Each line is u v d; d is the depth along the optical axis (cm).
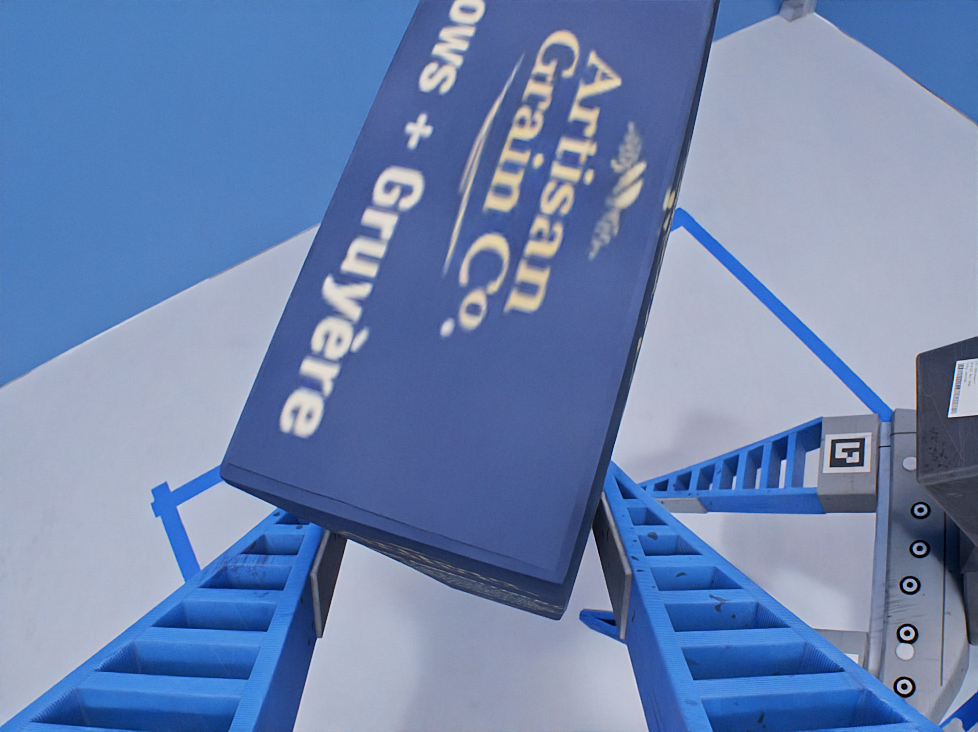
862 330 58.0
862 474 28.1
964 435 17.4
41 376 61.6
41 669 48.1
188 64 50.6
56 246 55.0
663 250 11.1
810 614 46.8
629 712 44.6
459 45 10.6
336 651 47.9
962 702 42.9
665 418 55.2
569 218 9.5
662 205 9.5
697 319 59.7
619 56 10.3
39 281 56.3
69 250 55.9
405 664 47.2
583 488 8.4
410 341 9.1
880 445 28.9
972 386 17.9
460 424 8.7
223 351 61.5
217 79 52.7
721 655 10.4
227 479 8.9
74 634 49.4
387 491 8.5
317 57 55.8
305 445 8.8
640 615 11.5
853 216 64.5
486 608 48.8
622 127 9.9
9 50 43.1
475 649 47.4
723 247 63.5
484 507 8.4
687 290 61.3
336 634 48.5
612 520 13.9
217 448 56.6
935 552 24.4
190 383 60.0
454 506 8.4
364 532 9.4
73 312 60.2
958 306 58.6
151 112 51.7
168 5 46.9
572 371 8.9
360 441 8.8
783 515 50.5
